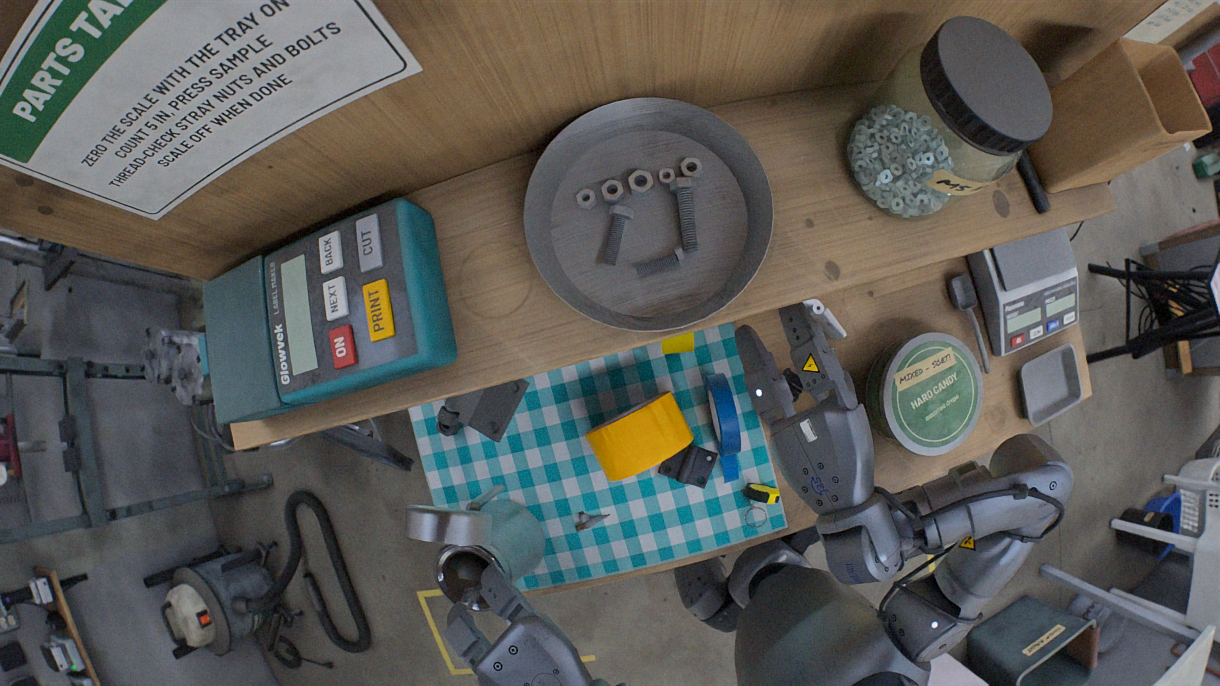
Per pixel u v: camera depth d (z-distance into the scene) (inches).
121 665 24.46
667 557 22.51
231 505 56.42
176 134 5.31
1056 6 8.08
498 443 23.10
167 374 31.13
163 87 4.24
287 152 7.70
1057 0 7.80
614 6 7.23
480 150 10.79
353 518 56.64
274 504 56.62
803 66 10.60
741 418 23.21
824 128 11.67
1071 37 9.64
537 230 10.43
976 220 11.43
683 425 20.06
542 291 11.24
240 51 4.69
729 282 10.63
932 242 11.36
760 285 11.24
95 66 2.88
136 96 3.97
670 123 10.95
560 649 12.68
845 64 10.78
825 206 11.44
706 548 22.55
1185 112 7.32
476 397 22.32
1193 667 19.73
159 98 4.37
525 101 9.40
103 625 24.94
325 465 57.38
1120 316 59.31
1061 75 12.39
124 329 45.71
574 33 7.69
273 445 37.47
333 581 55.53
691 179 10.56
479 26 6.72
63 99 2.77
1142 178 62.16
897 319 23.73
